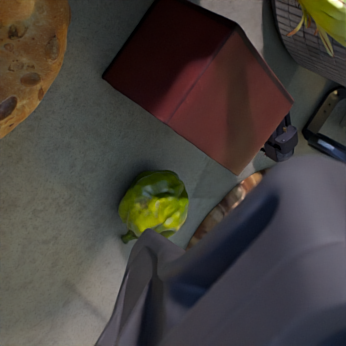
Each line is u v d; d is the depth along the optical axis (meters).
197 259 0.060
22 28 0.166
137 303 0.117
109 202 0.279
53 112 0.221
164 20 0.217
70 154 0.241
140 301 0.117
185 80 0.199
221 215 0.359
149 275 0.127
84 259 0.291
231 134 0.232
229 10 0.264
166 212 0.262
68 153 0.240
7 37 0.167
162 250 0.114
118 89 0.218
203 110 0.209
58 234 0.264
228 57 0.202
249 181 0.369
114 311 0.138
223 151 0.235
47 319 0.296
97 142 0.249
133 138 0.265
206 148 0.225
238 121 0.231
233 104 0.221
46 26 0.169
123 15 0.220
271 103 0.242
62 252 0.274
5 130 0.182
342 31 0.142
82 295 0.308
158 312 0.110
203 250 0.057
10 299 0.266
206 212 0.358
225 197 0.363
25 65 0.174
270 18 0.291
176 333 0.053
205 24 0.204
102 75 0.226
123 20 0.221
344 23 0.140
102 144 0.252
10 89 0.174
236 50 0.203
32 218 0.246
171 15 0.216
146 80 0.211
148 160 0.283
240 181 0.368
